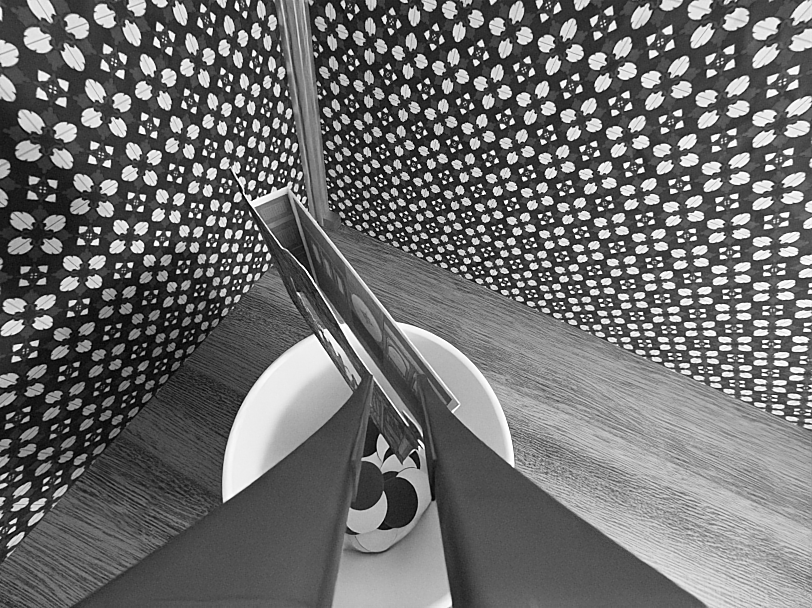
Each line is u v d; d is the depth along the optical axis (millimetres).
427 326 858
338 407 660
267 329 800
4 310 402
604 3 429
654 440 782
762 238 558
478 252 851
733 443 802
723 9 394
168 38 438
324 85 678
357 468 96
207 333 767
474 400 437
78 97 380
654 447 773
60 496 591
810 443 827
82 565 554
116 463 630
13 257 388
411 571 415
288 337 796
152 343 631
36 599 529
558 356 861
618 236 661
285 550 61
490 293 935
